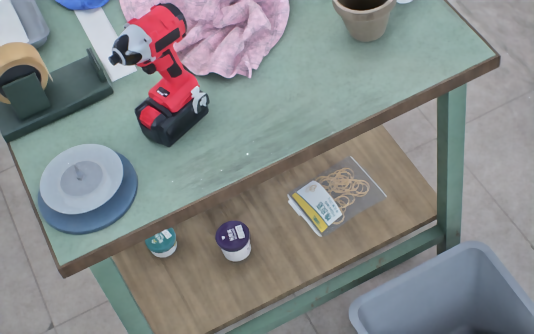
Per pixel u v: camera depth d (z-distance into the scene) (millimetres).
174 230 2094
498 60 1558
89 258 1433
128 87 1631
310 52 1617
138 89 1625
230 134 1531
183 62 1623
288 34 1652
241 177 1474
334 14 1666
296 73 1592
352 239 2011
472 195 2296
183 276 2017
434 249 2219
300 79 1582
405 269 2198
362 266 1990
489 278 1878
